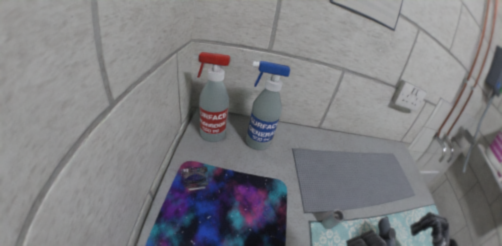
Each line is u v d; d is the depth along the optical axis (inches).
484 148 14.40
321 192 15.16
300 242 11.25
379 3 12.58
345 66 17.67
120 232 8.24
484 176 12.42
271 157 18.27
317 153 19.35
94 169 6.46
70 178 4.78
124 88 8.48
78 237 4.49
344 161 18.69
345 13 14.29
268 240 11.29
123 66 7.97
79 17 4.12
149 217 11.21
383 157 19.80
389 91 18.46
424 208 12.59
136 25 8.07
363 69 17.47
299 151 19.31
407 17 12.55
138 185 11.09
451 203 21.87
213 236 11.09
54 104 3.93
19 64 2.09
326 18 14.99
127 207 9.45
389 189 15.44
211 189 14.36
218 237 11.08
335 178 16.62
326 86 19.46
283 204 14.00
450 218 19.93
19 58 2.04
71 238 4.02
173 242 10.09
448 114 17.81
